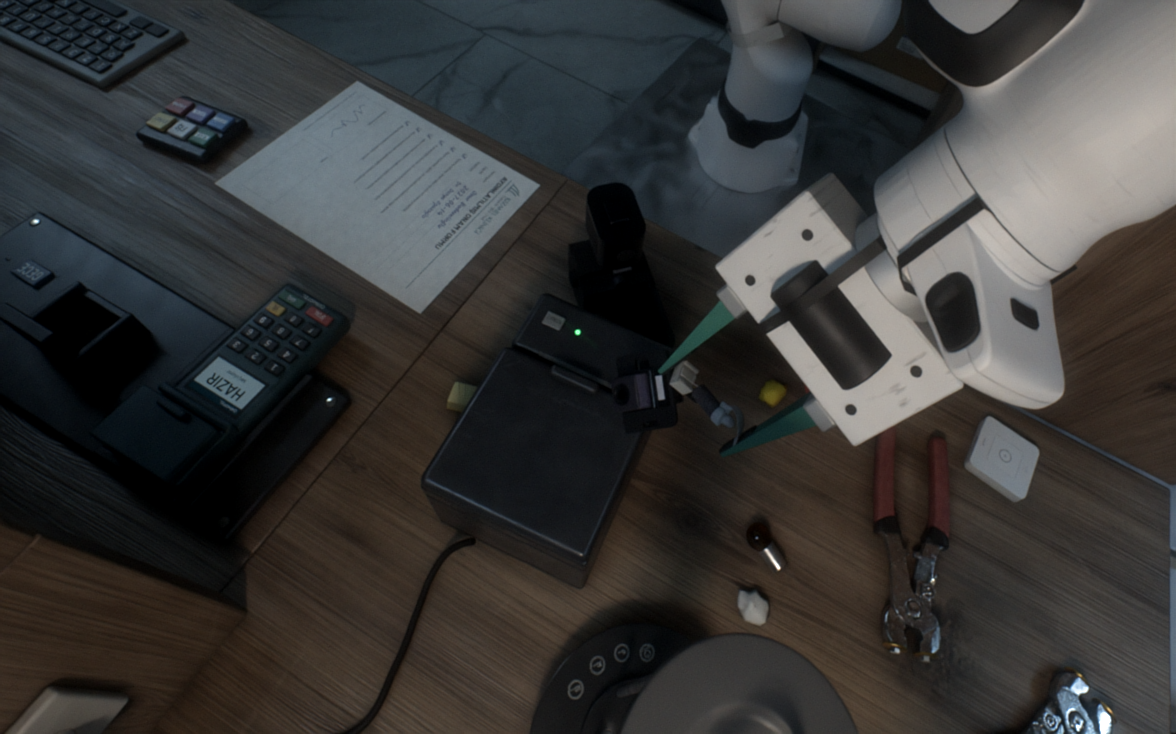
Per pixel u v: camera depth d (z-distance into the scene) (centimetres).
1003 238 29.6
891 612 61.4
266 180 79.0
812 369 37.9
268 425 60.8
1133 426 69.8
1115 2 27.7
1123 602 67.2
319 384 65.0
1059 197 28.5
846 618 62.0
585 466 53.6
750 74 89.7
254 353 62.9
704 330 42.4
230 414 59.7
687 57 121.2
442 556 58.2
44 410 59.8
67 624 37.5
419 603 56.6
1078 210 28.5
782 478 68.7
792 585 62.9
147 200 74.9
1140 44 26.2
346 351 68.8
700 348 75.8
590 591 59.8
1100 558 69.4
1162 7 26.1
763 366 75.8
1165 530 72.4
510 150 88.0
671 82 116.6
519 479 52.2
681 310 78.3
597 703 51.5
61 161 76.0
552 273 78.3
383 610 56.4
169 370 63.4
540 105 192.9
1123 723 60.9
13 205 72.0
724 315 41.3
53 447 59.5
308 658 53.7
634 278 73.1
